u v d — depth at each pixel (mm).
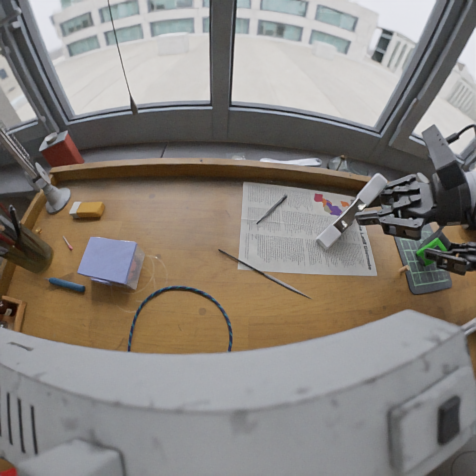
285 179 373
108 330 222
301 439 55
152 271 272
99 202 310
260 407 65
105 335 218
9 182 470
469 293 258
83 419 58
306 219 332
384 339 92
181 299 255
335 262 292
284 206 344
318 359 94
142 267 274
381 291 268
